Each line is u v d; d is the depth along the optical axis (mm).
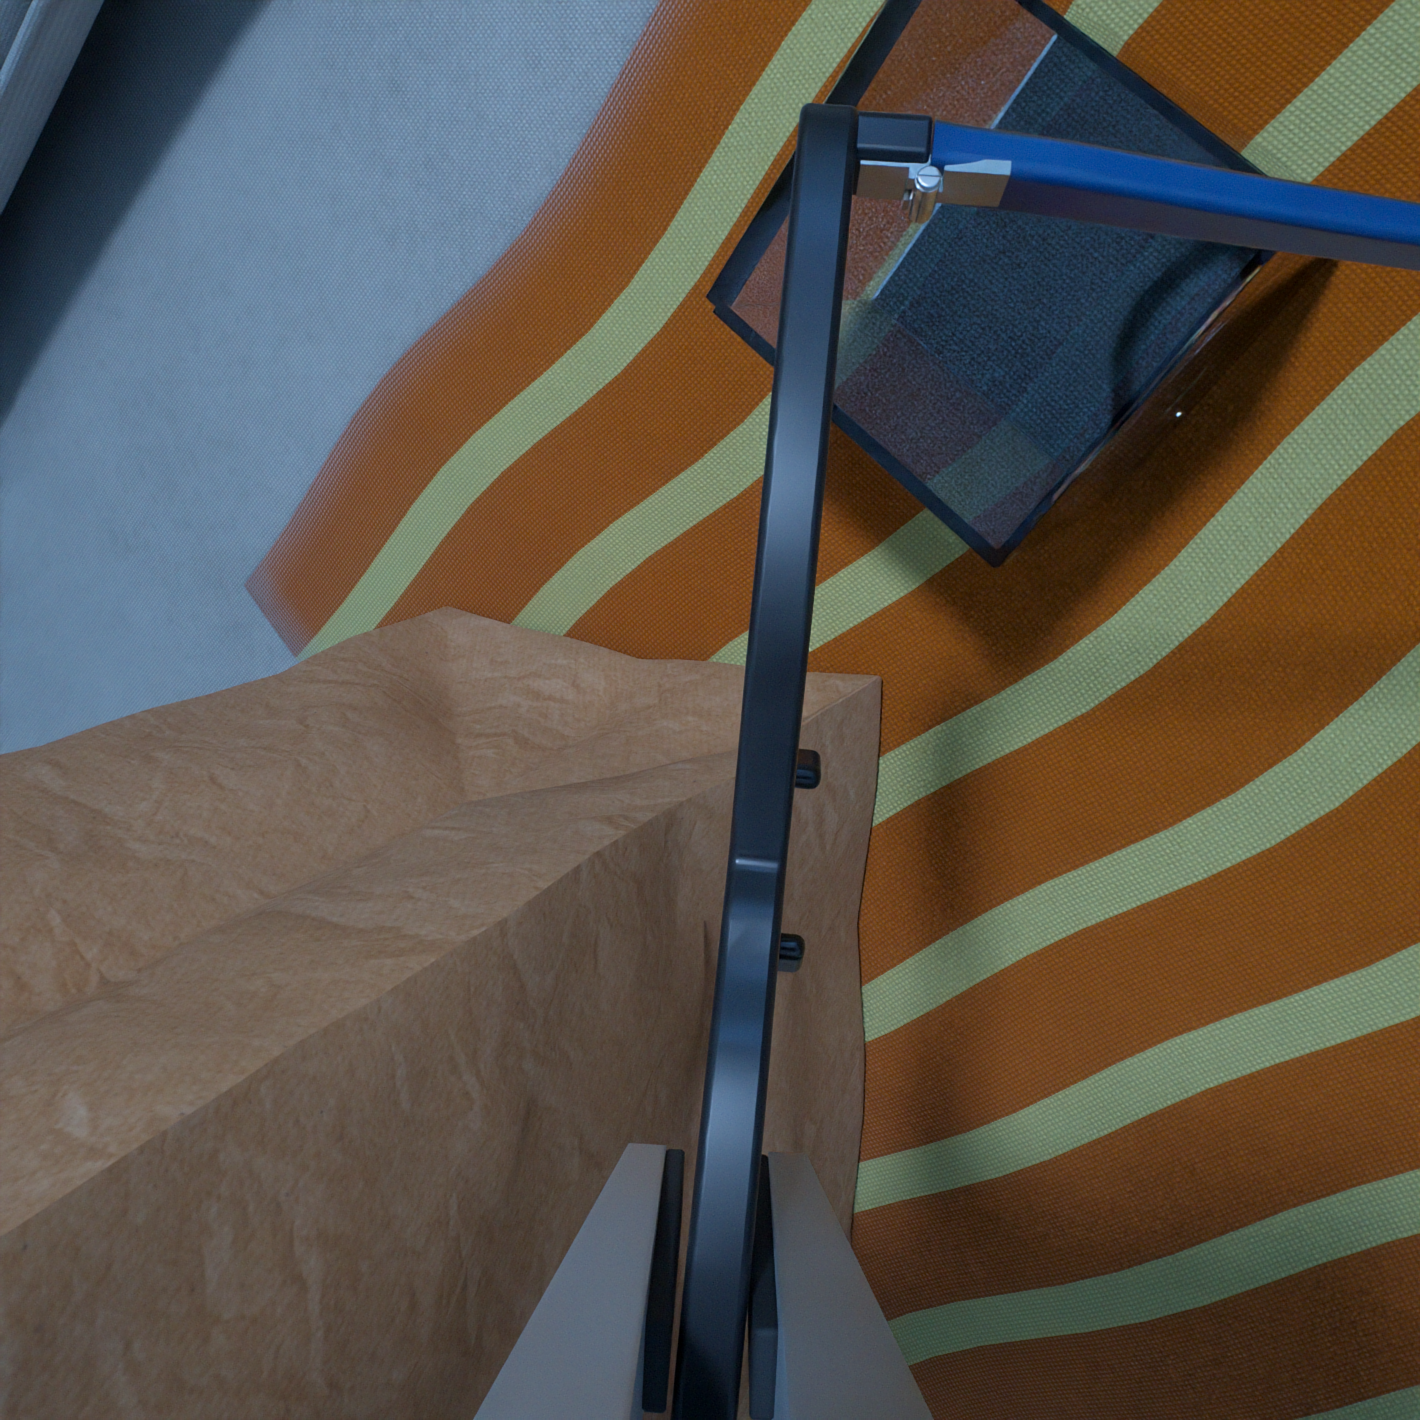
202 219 430
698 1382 105
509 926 216
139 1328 157
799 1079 342
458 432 395
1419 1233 306
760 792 116
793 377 113
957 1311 386
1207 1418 351
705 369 344
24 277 489
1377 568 272
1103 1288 357
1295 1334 330
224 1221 168
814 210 115
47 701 562
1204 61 264
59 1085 173
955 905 349
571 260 356
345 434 420
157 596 499
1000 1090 357
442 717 362
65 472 509
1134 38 269
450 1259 205
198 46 410
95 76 439
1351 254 126
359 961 204
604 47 336
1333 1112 309
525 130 356
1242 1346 339
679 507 360
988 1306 380
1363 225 122
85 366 484
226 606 479
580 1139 240
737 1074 110
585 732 358
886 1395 90
